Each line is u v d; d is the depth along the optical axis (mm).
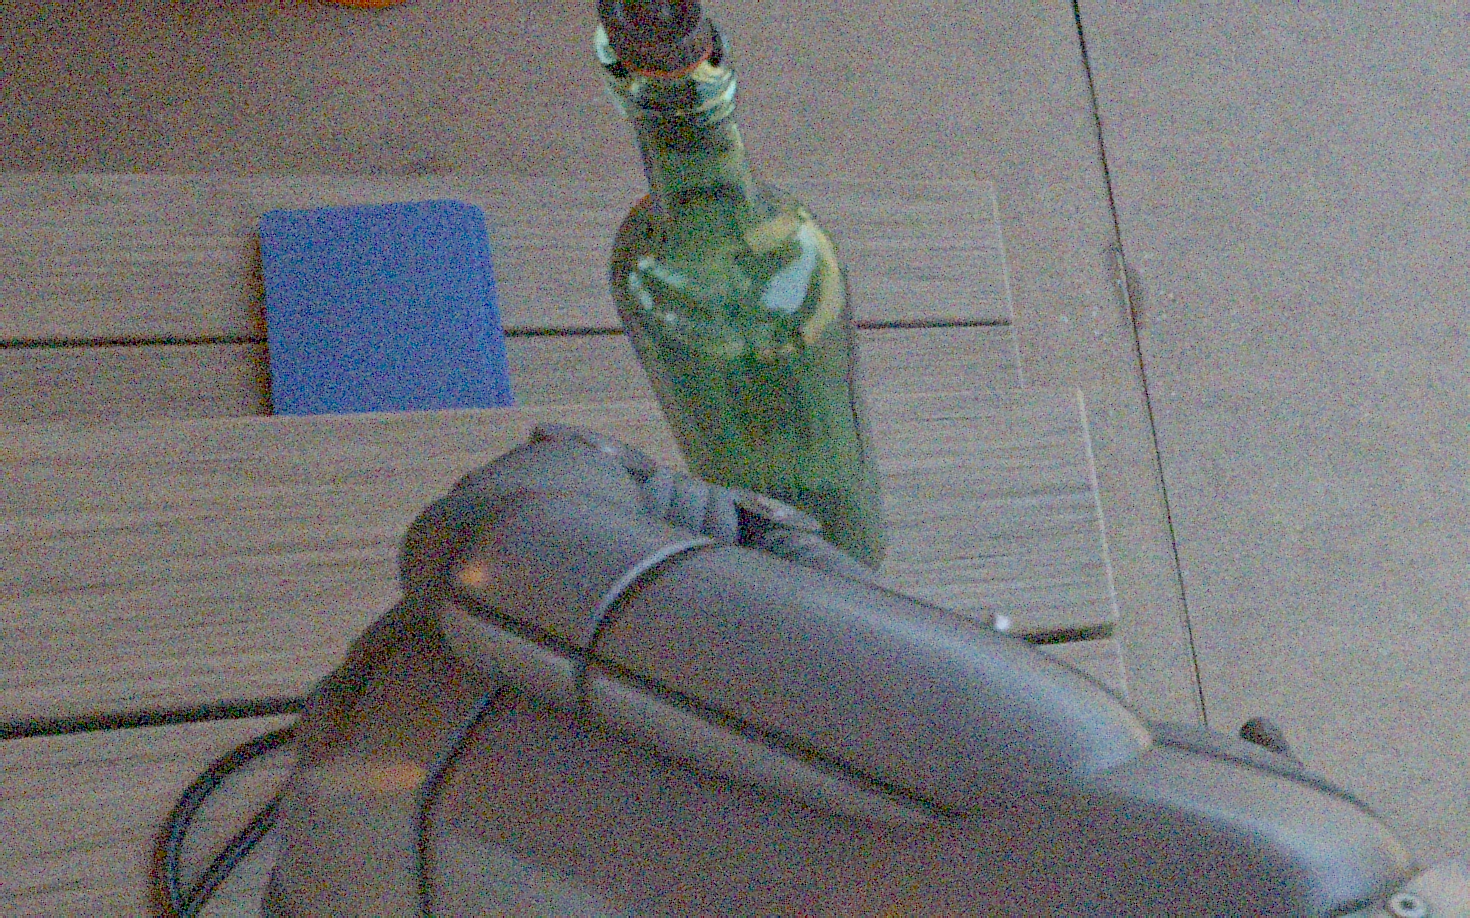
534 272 921
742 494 155
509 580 102
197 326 854
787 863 103
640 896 103
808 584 108
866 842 104
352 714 108
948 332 983
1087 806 103
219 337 859
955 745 103
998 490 622
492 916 105
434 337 873
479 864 104
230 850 490
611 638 103
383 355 861
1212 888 101
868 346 963
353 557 544
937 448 622
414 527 107
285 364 844
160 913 486
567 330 917
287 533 541
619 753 105
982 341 987
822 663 104
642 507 141
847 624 106
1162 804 104
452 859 104
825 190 998
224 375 848
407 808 103
